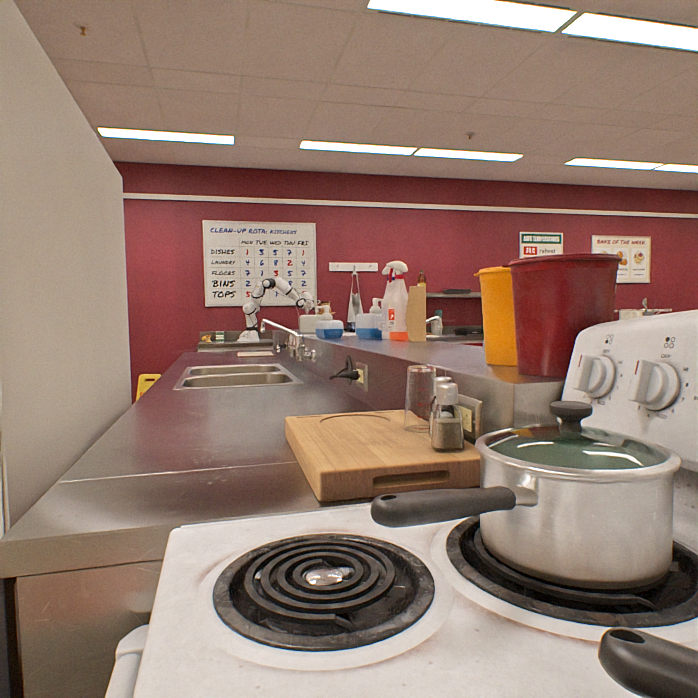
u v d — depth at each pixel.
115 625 0.607
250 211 5.558
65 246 1.179
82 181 1.364
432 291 6.106
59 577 0.590
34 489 0.923
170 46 3.033
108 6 2.635
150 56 3.145
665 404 0.547
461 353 1.266
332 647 0.374
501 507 0.417
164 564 0.521
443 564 0.501
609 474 0.420
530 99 3.873
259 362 2.791
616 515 0.425
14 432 0.838
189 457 0.911
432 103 3.917
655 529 0.435
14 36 0.898
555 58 3.254
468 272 6.203
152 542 0.611
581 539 0.430
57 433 1.071
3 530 0.799
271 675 0.354
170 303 5.417
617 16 2.804
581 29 2.936
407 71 3.394
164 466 0.858
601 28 2.930
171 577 0.490
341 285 5.841
